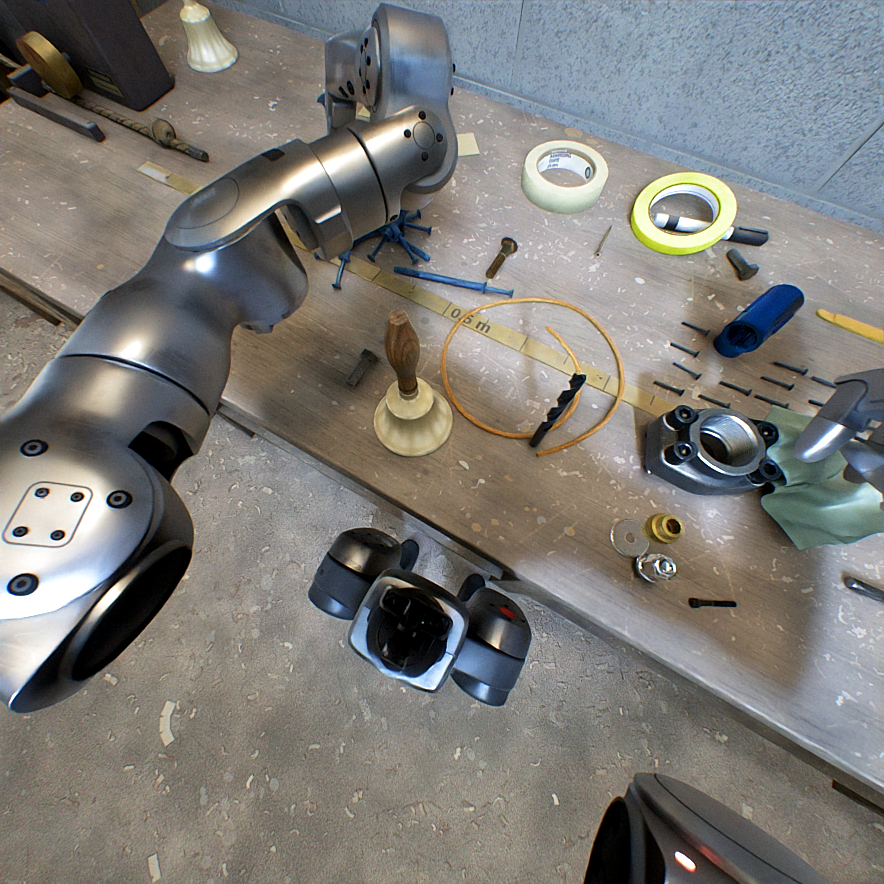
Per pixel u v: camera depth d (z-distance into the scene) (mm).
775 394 398
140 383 162
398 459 372
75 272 456
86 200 500
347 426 384
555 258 465
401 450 367
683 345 419
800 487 332
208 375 191
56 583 121
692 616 322
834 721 295
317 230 232
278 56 619
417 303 439
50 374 154
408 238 476
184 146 521
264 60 615
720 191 456
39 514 124
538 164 502
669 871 100
